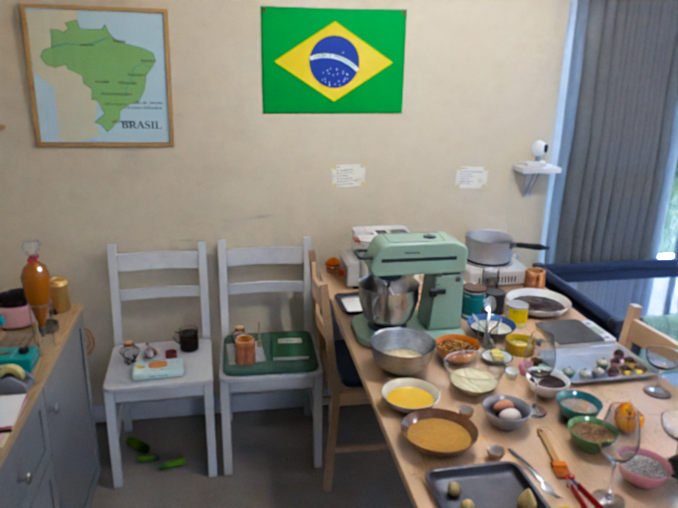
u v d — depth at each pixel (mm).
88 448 2315
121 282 2789
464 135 2841
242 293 2897
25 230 2654
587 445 1528
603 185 2947
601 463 1522
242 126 2669
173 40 2523
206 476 2614
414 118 2780
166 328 2888
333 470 2662
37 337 1876
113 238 2724
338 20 2598
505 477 1466
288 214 2819
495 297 2320
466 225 2976
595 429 1593
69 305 2203
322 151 2758
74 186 2632
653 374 1899
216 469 2602
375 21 2624
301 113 2690
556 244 3034
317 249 2891
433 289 2068
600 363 1952
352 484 2579
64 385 2024
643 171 2953
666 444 1599
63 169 2604
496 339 2157
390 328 2007
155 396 2457
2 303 2032
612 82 2804
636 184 2970
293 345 2662
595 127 2850
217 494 2511
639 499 1403
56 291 2157
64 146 2578
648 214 3039
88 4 2435
